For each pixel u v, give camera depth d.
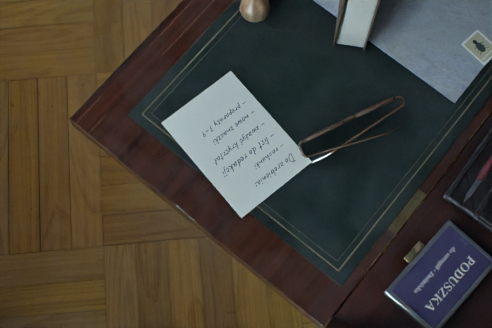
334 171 0.947
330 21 1.008
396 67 0.989
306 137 0.924
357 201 0.936
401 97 0.940
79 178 1.737
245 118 0.966
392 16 1.008
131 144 0.957
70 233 1.700
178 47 0.997
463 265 0.897
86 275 1.673
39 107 1.787
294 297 0.902
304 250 0.918
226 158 0.950
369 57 0.993
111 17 1.856
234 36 1.001
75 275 1.673
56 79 1.808
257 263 0.914
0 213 1.712
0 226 1.703
